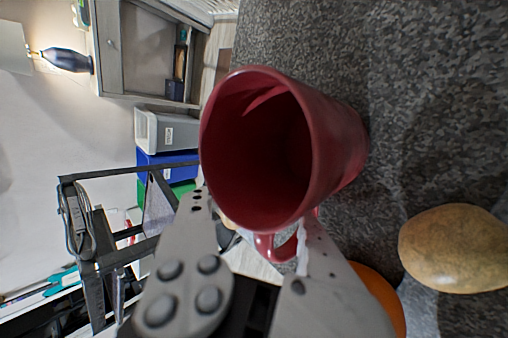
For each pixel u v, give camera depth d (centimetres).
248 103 11.7
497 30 9.2
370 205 14.2
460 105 10.4
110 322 100.4
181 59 160.9
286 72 17.3
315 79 15.6
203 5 145.2
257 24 18.7
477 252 7.6
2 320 159.0
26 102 120.1
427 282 9.0
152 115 148.0
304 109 6.3
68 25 119.4
